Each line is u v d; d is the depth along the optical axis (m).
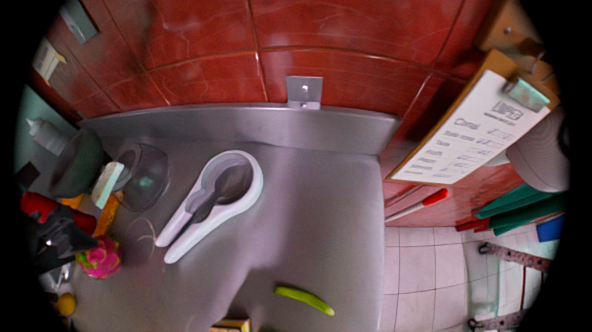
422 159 0.189
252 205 0.233
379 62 0.141
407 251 0.867
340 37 0.128
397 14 0.094
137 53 0.148
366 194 0.230
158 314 0.144
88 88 0.196
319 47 0.142
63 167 0.184
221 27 0.129
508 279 0.517
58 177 0.164
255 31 0.134
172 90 0.213
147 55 0.153
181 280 0.176
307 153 0.274
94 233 0.203
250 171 0.246
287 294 0.161
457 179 0.215
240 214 0.227
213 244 0.205
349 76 0.165
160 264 0.186
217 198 0.242
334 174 0.251
